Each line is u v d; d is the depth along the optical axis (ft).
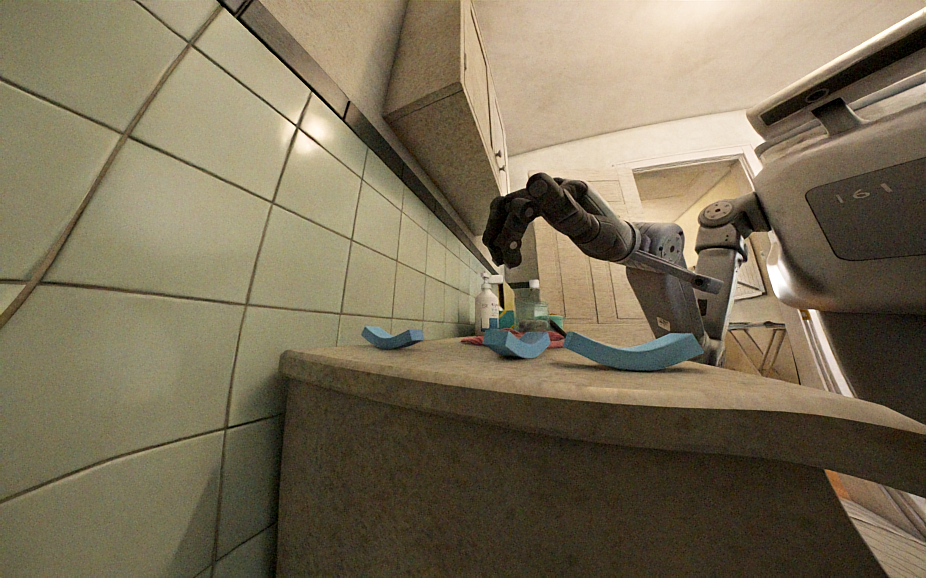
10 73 0.284
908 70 1.105
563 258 4.350
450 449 0.390
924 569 2.050
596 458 0.298
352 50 1.068
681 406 0.241
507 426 0.331
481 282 3.175
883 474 0.165
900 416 0.172
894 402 1.215
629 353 0.412
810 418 0.185
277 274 0.690
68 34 0.318
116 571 0.323
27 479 0.273
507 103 4.629
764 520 0.204
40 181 0.288
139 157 0.388
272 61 0.667
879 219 1.012
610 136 5.136
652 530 0.246
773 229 1.429
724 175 6.034
